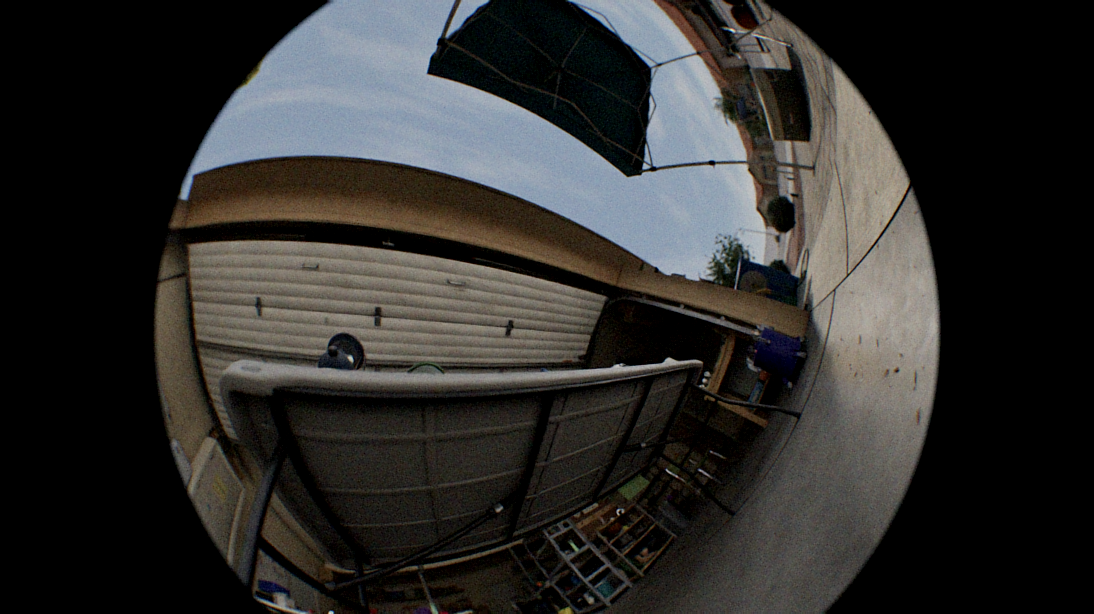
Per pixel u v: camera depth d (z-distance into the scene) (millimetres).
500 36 833
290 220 682
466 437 394
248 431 106
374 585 2251
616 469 927
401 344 1611
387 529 335
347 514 264
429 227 1332
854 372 189
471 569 4229
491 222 1581
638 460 1078
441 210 1343
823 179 366
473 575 4220
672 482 4430
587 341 2833
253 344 716
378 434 292
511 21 735
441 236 1410
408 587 2850
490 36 783
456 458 402
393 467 322
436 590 3052
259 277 656
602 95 1747
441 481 395
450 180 1769
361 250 1156
